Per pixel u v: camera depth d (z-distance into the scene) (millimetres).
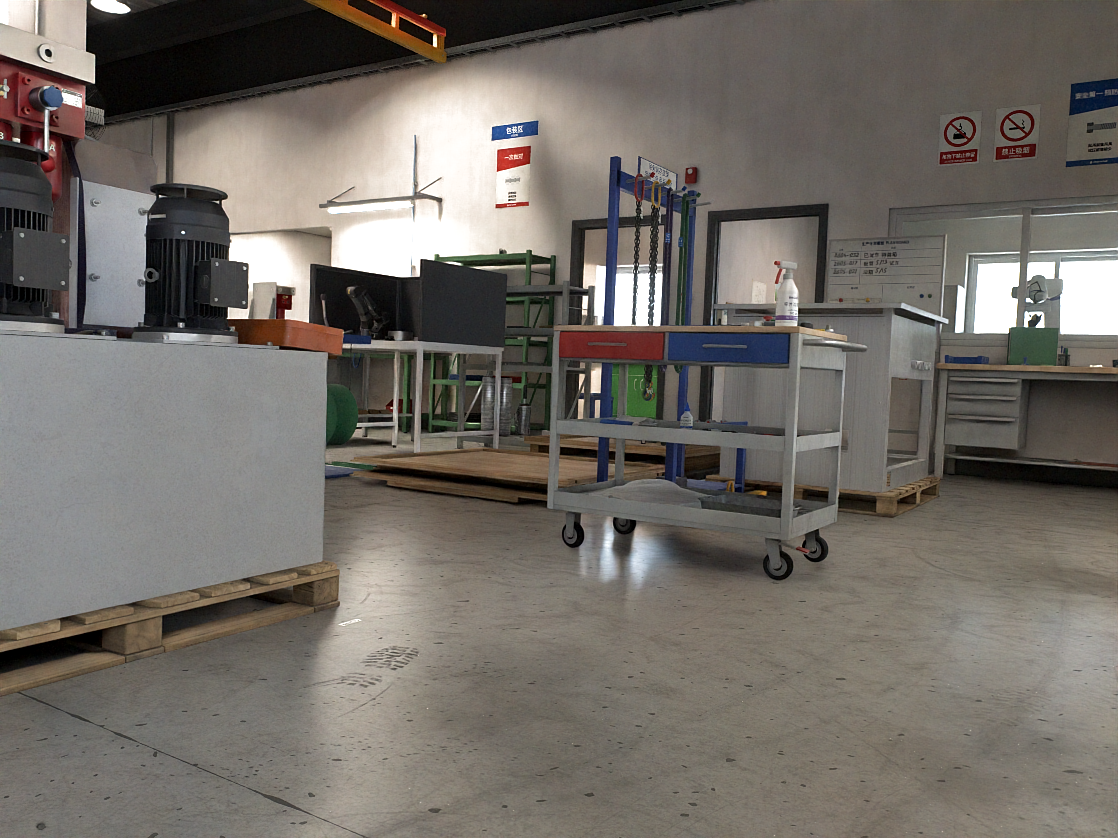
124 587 2053
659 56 8571
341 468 5827
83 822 1328
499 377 7129
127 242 2595
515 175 9478
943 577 3288
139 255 2629
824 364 3254
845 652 2320
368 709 1808
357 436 8780
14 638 1816
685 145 8448
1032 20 6903
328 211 10350
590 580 3019
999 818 1452
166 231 2275
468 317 6737
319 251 15401
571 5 9074
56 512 1907
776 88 7975
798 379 3030
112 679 1920
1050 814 1472
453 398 9986
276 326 2470
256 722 1721
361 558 3224
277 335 2468
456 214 9909
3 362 1797
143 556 2090
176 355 2133
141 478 2074
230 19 11372
